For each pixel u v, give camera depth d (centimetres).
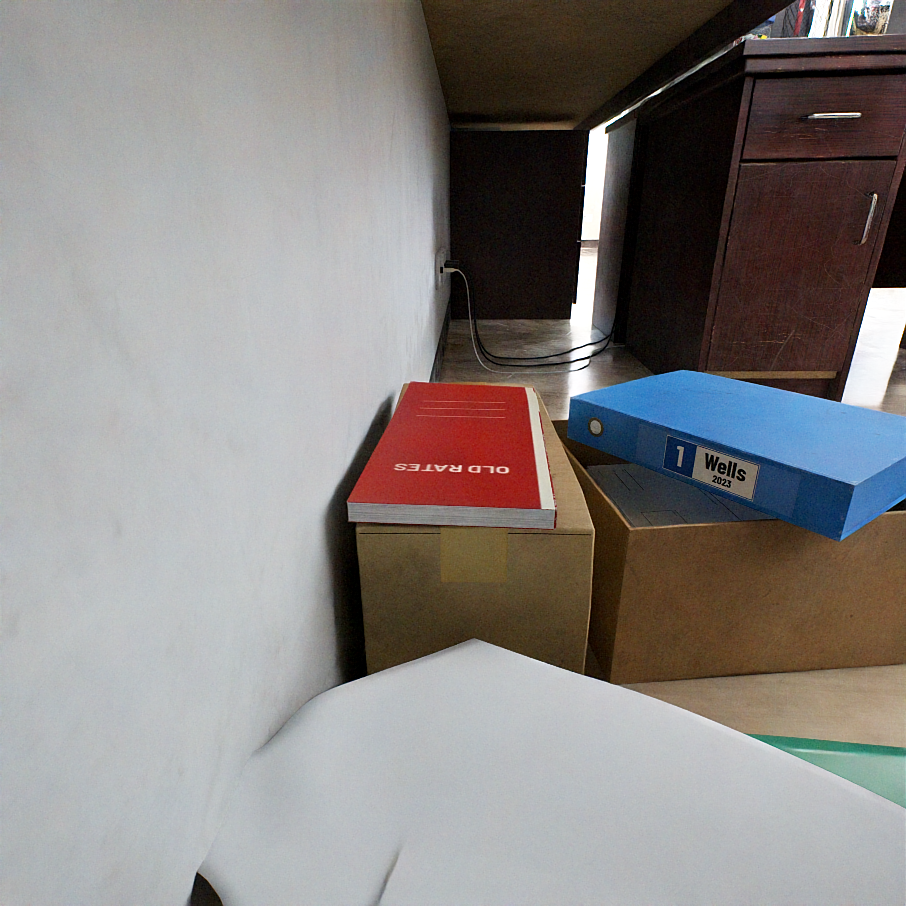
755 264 133.1
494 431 51.1
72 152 14.5
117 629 16.4
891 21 144.5
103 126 15.7
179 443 19.7
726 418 64.7
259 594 27.3
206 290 21.6
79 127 14.7
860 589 59.2
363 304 53.3
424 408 57.2
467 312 265.2
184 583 20.1
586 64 160.7
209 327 21.9
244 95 25.3
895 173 125.8
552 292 260.8
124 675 16.7
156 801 18.6
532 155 240.8
